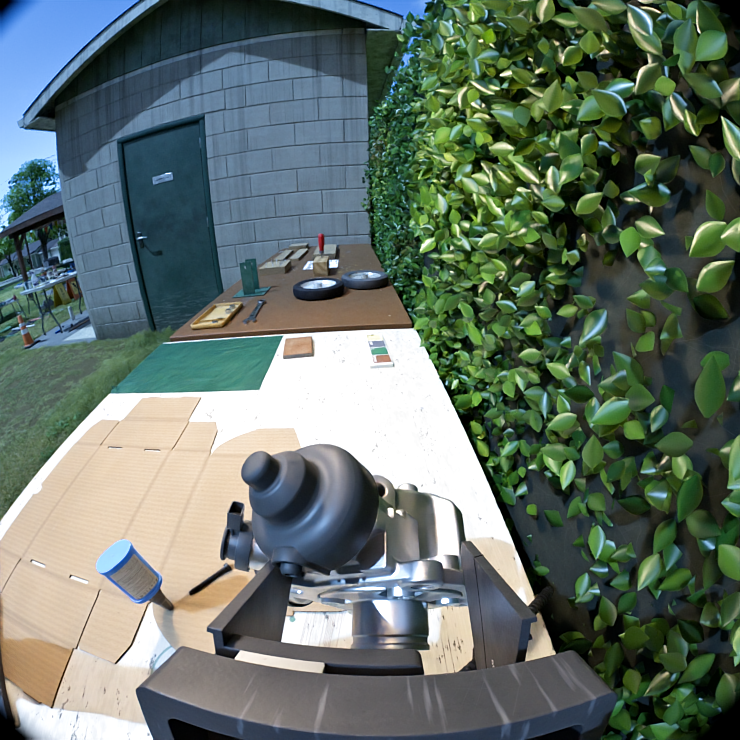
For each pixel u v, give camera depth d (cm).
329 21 170.6
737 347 12.2
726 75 6.7
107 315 279.2
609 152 20.6
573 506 29.7
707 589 11.4
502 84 28.5
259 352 77.1
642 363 21.7
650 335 18.5
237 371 68.7
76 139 189.5
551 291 33.9
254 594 8.4
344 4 150.0
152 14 142.8
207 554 29.9
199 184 232.4
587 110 17.1
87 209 225.5
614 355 22.3
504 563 28.7
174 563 28.2
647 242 19.3
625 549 20.9
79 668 14.8
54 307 476.7
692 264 15.4
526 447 40.9
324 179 239.0
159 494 37.0
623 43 12.5
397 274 138.1
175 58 172.2
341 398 58.8
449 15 30.7
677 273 15.0
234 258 265.5
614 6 10.0
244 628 7.2
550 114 24.2
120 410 55.0
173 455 44.2
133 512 33.7
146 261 259.5
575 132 20.8
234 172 229.8
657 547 15.8
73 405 174.0
